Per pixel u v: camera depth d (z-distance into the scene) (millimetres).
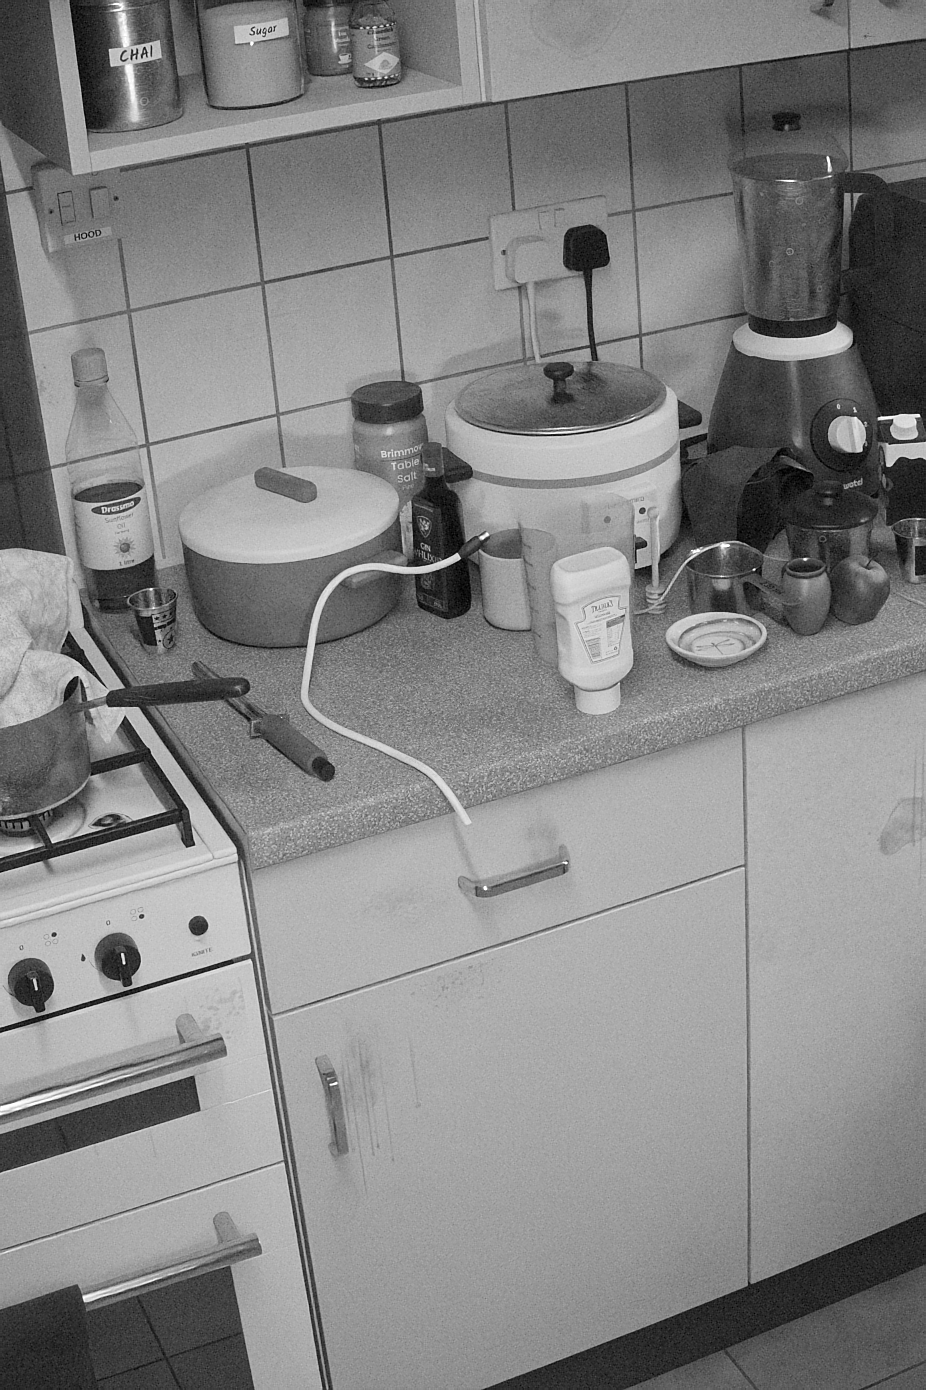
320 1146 1991
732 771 2019
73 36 1771
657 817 2003
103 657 2179
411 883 1915
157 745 1996
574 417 2130
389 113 1918
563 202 2357
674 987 2096
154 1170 1914
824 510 2082
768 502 2182
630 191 2391
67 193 2091
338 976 1922
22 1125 1836
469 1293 2147
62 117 1804
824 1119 2263
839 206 2214
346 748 1924
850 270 2269
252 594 2081
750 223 2221
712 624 2057
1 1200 1857
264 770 1899
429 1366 2166
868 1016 2228
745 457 2208
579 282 2410
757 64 2393
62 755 1819
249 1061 1910
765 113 2423
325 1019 1935
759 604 2105
